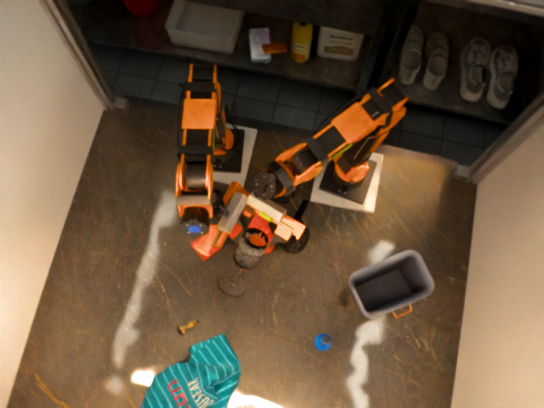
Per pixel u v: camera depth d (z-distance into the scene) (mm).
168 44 2362
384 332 1474
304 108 2482
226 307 1498
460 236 1555
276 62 2329
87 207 1590
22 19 1128
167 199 1596
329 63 2326
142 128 1668
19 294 1380
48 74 1296
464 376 1366
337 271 1527
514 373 1083
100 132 1665
